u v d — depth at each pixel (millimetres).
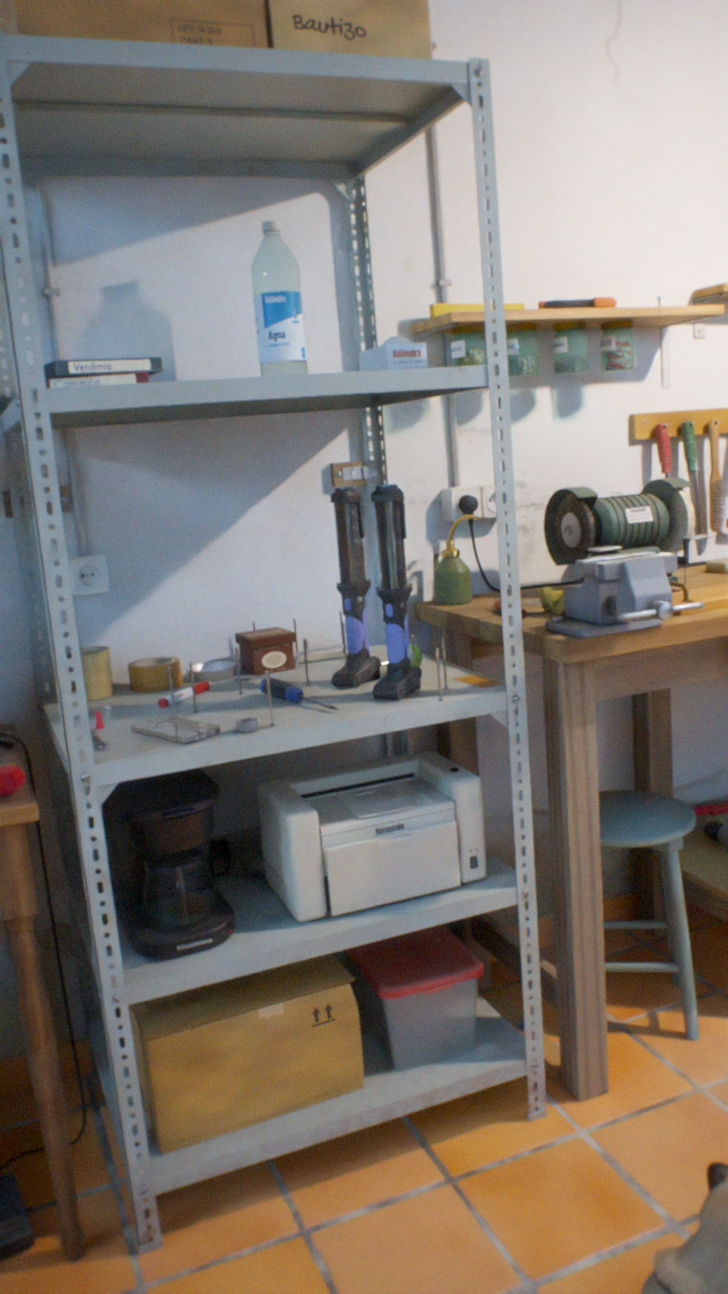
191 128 1761
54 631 1442
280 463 2116
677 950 2063
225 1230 1660
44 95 1543
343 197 2087
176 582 2070
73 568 1946
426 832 1750
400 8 1566
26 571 1940
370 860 1720
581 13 2226
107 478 1992
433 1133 1862
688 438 2421
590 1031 1897
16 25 1372
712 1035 2090
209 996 1743
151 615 2061
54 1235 1675
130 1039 1566
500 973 2410
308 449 2134
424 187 2148
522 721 1747
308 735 1608
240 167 1981
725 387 2502
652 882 2488
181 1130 1673
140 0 1435
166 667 1947
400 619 1730
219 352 2038
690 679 1875
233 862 2002
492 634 1931
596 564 1660
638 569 1653
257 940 1668
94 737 1626
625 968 2087
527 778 1766
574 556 2165
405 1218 1656
